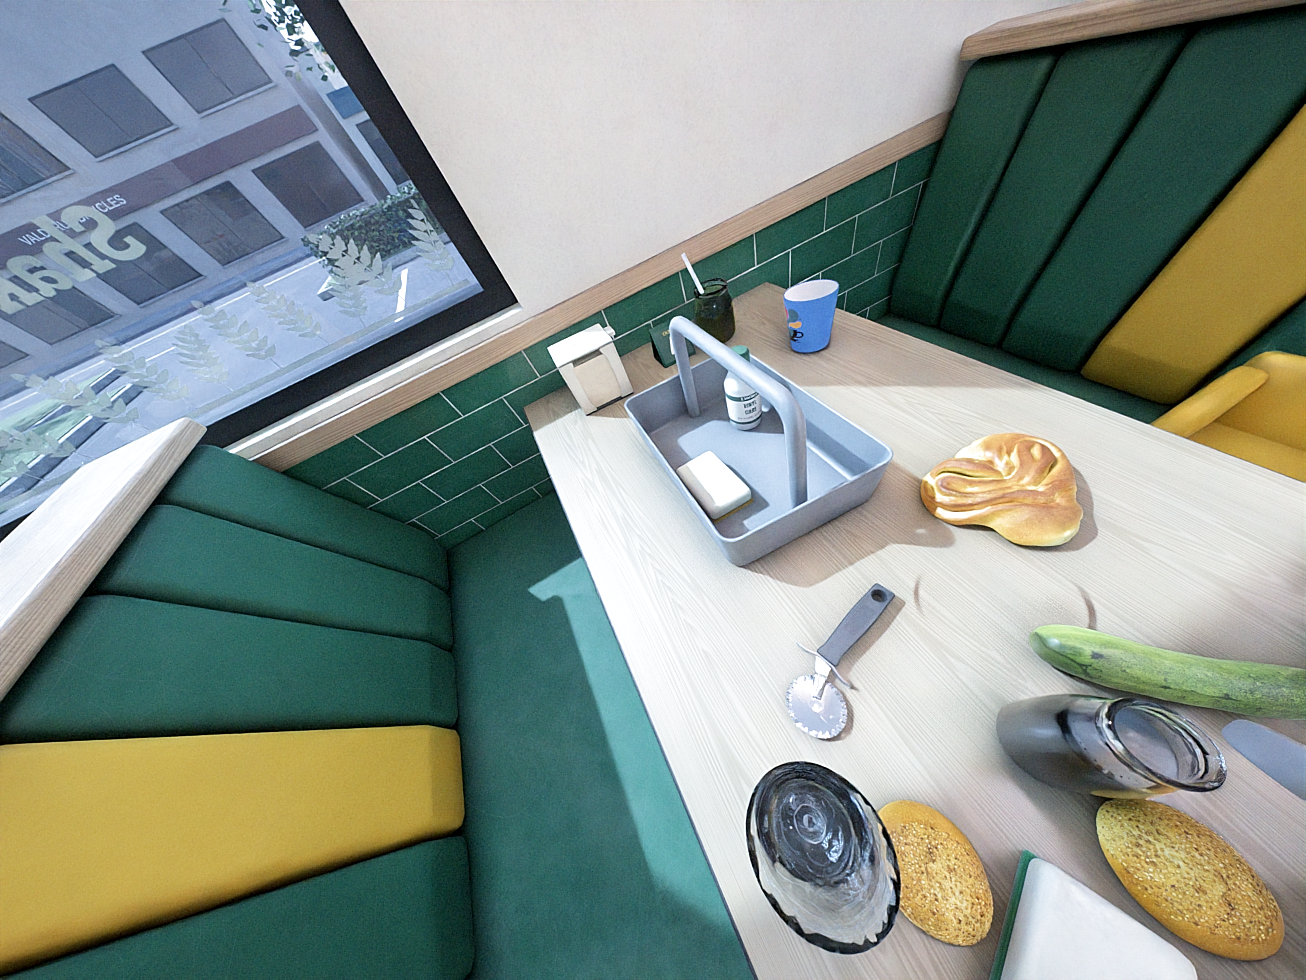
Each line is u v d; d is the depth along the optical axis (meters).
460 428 0.848
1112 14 0.571
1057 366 0.842
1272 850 0.245
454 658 0.833
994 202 0.802
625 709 0.657
